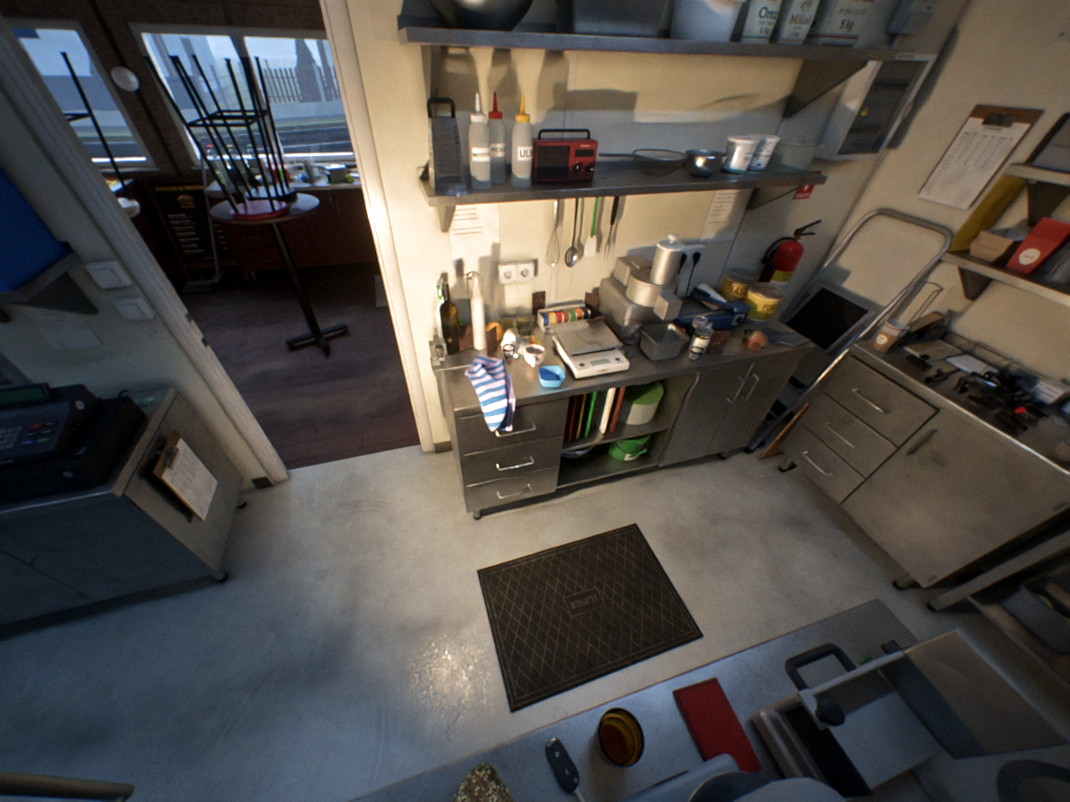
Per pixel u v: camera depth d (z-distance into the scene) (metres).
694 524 2.075
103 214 1.242
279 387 2.827
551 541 1.983
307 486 2.195
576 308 1.886
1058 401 1.456
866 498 1.861
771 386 1.948
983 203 1.558
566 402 1.588
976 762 0.677
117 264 1.311
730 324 1.853
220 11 3.039
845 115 1.640
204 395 1.719
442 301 1.656
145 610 1.695
